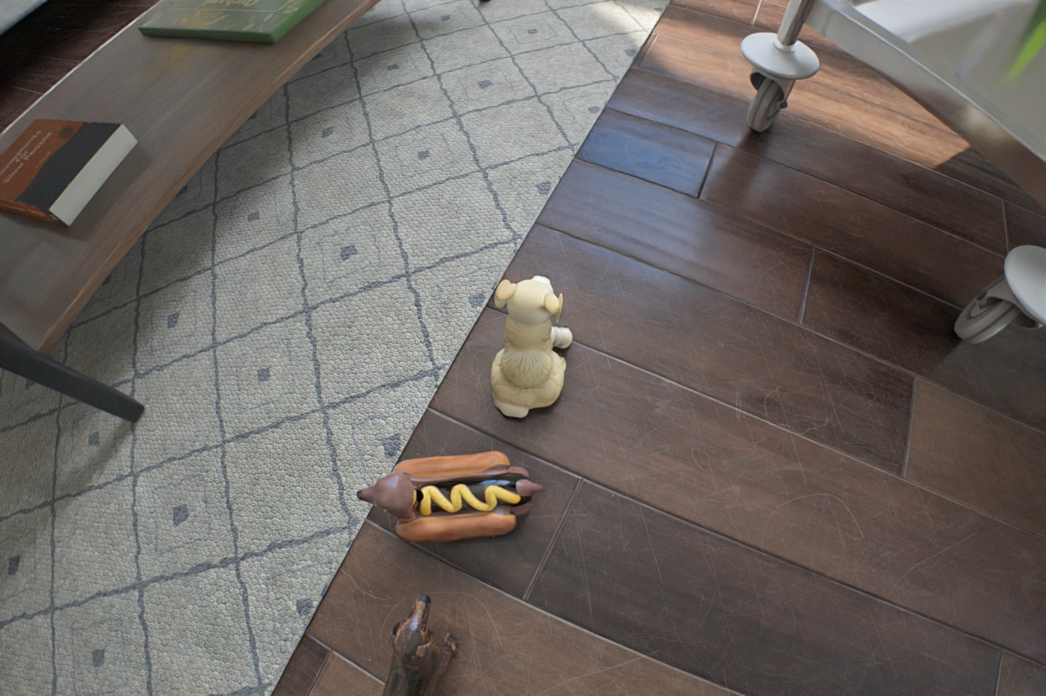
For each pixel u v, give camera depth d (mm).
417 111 671
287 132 681
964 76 369
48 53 980
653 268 533
